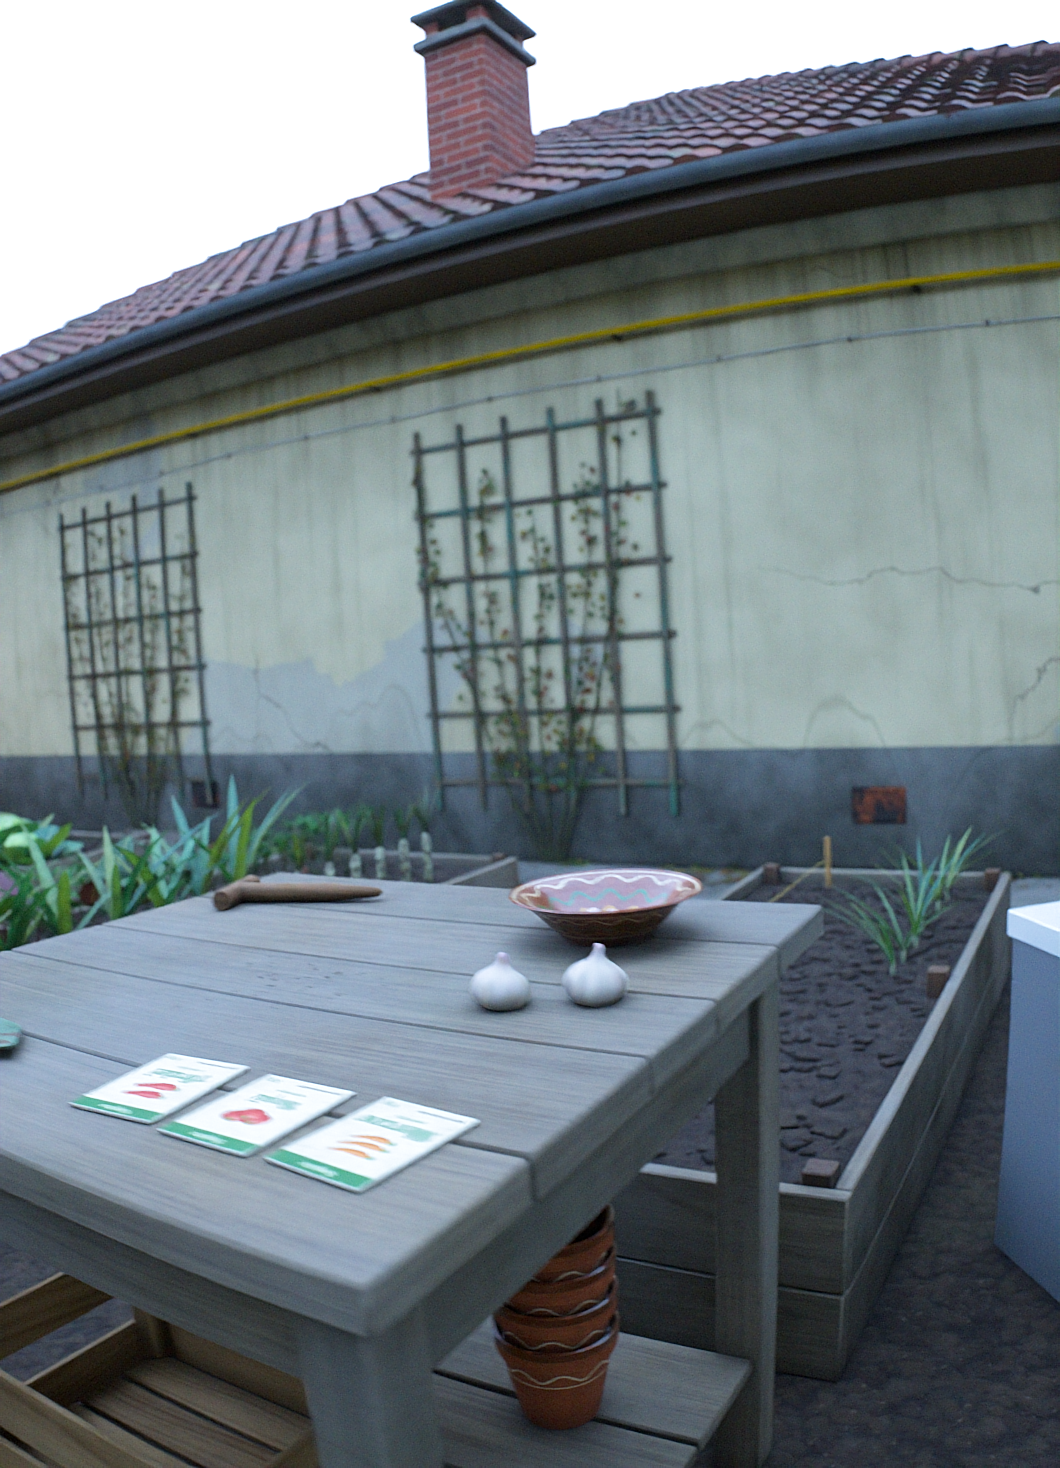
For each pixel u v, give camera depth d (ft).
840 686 15.288
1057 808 13.922
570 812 17.658
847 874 10.989
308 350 19.146
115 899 8.453
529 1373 3.507
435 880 12.652
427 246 15.392
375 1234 1.820
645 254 15.698
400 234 16.267
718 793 16.376
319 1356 1.910
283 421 19.805
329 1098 2.429
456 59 19.582
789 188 13.320
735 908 4.012
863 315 14.491
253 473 20.287
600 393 16.630
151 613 21.913
